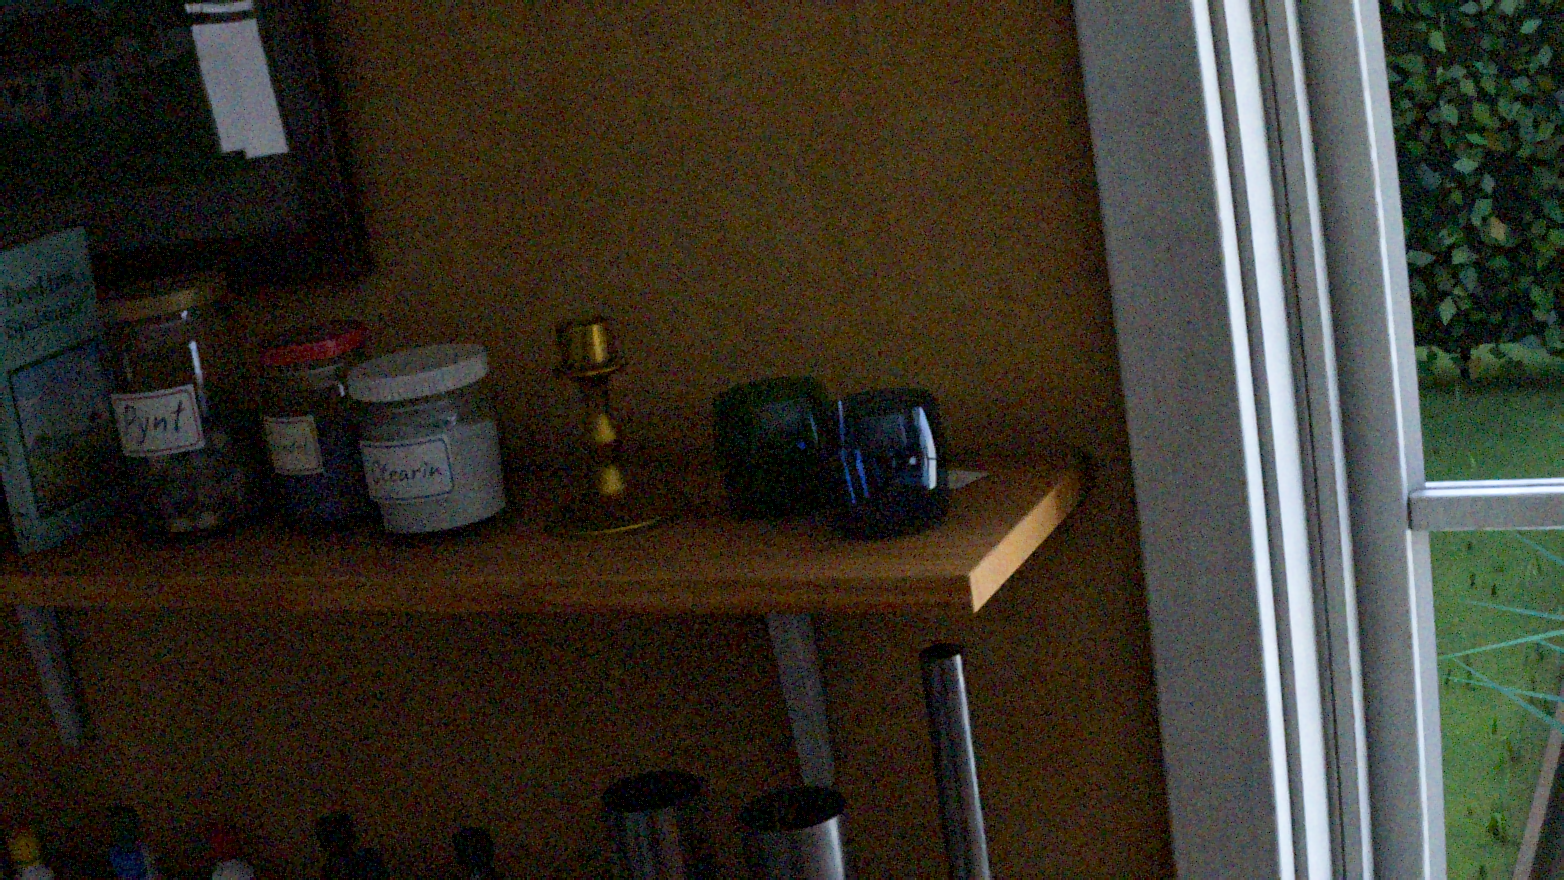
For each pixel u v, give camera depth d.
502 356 1.362
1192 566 1.189
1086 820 1.294
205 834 1.462
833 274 1.259
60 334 1.380
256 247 1.391
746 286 1.283
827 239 1.254
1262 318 1.169
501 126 1.317
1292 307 1.223
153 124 1.404
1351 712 1.276
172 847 1.605
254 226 1.400
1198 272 1.142
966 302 1.232
